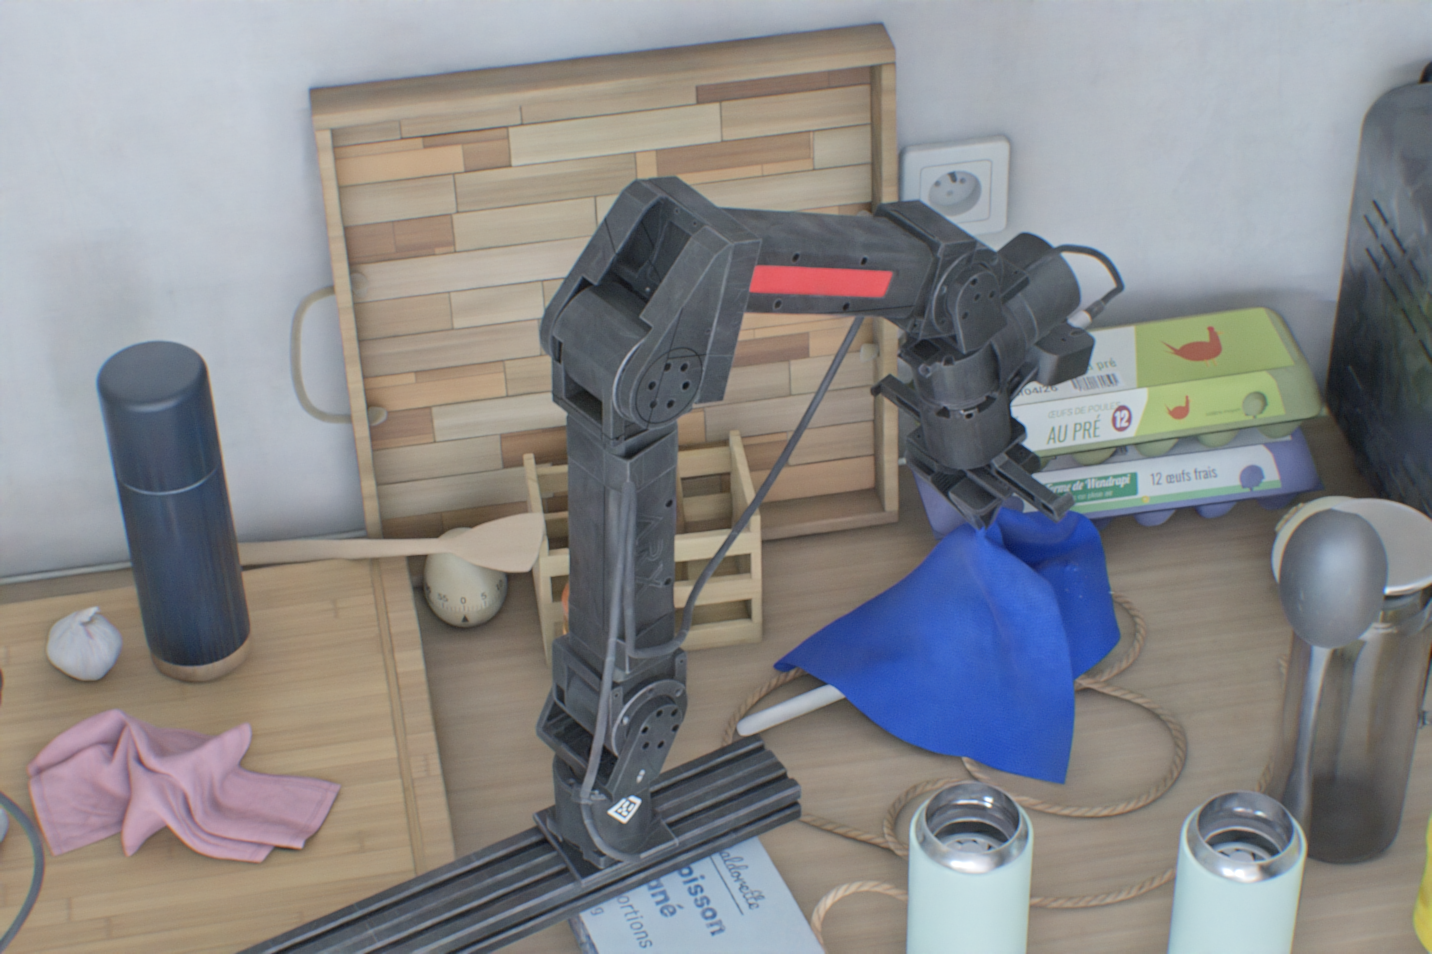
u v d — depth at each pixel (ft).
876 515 7.500
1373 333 7.188
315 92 6.702
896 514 7.509
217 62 6.639
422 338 7.108
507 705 7.080
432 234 6.953
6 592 7.425
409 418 7.227
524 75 6.729
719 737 6.982
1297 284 7.592
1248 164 7.322
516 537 6.950
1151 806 6.783
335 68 6.701
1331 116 7.273
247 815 6.572
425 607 7.346
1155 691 7.063
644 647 5.989
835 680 6.976
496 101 6.667
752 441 7.439
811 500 7.555
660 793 6.499
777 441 7.452
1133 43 7.036
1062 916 6.541
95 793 6.621
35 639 7.041
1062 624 6.753
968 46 6.960
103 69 6.600
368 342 7.088
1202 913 6.026
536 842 6.390
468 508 7.410
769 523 7.482
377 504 7.223
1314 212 7.453
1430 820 6.132
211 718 6.826
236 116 6.735
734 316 5.587
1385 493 7.249
